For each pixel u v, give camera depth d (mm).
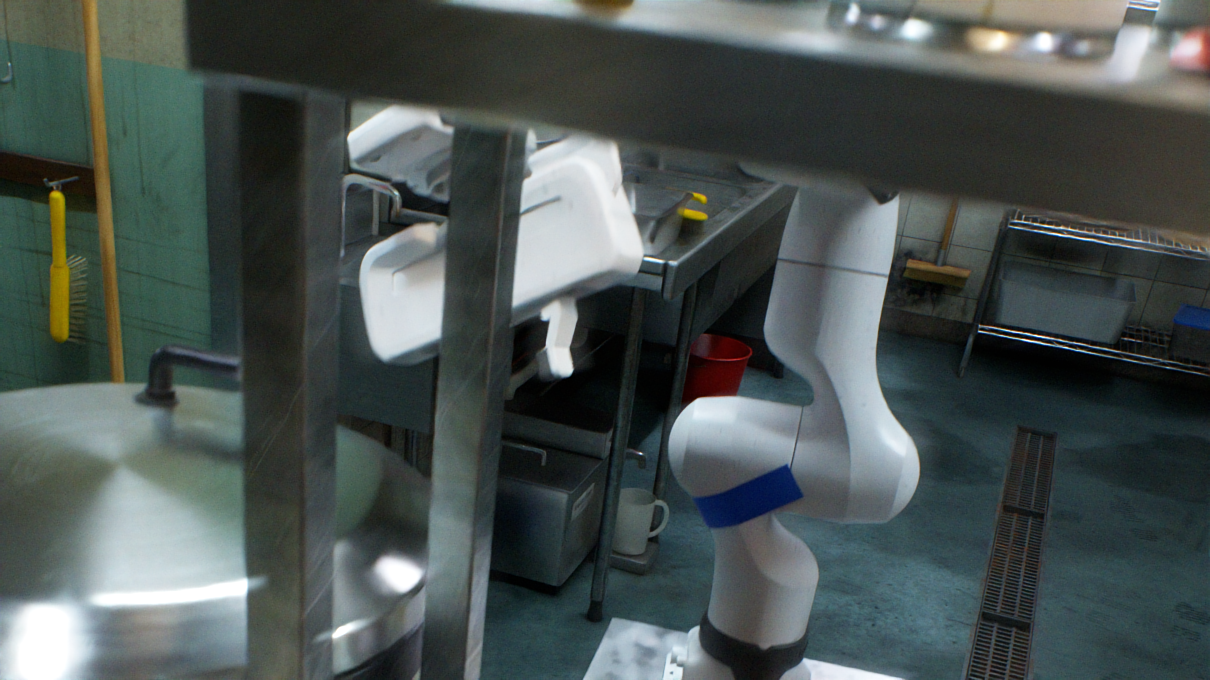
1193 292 5142
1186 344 5238
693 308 3255
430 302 860
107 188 2432
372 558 837
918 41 321
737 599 1395
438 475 600
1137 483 4363
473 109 337
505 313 566
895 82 298
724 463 1317
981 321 5456
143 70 2374
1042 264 5295
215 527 829
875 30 328
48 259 2650
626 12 324
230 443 943
